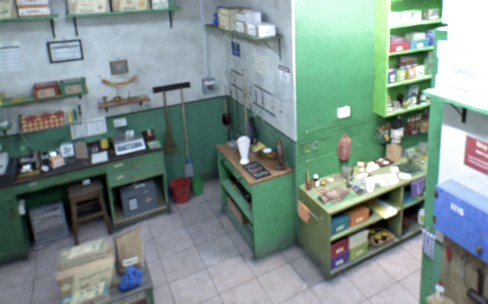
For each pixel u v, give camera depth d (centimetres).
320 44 336.5
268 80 374.2
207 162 488.4
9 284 329.9
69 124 384.6
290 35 324.1
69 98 395.1
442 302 205.1
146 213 411.7
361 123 376.3
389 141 405.0
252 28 335.9
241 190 395.9
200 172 485.9
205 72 465.5
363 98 374.6
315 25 330.2
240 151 364.8
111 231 391.0
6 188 339.6
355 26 353.2
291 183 355.3
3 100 360.7
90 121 408.7
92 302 258.5
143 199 408.9
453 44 165.7
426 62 394.6
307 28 326.5
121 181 390.1
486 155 177.6
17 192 344.5
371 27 363.4
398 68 385.4
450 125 193.3
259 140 414.7
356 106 371.7
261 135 408.0
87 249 274.5
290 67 331.6
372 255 351.5
